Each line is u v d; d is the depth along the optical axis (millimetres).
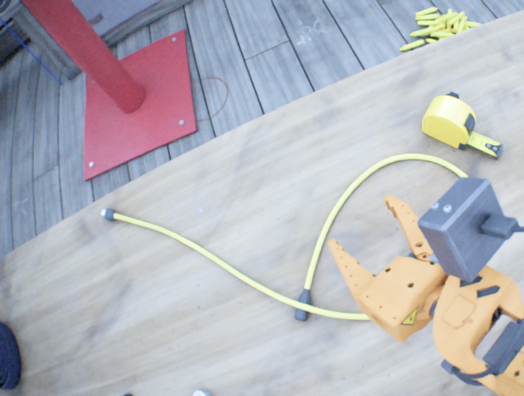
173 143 1374
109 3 1383
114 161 1347
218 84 1461
